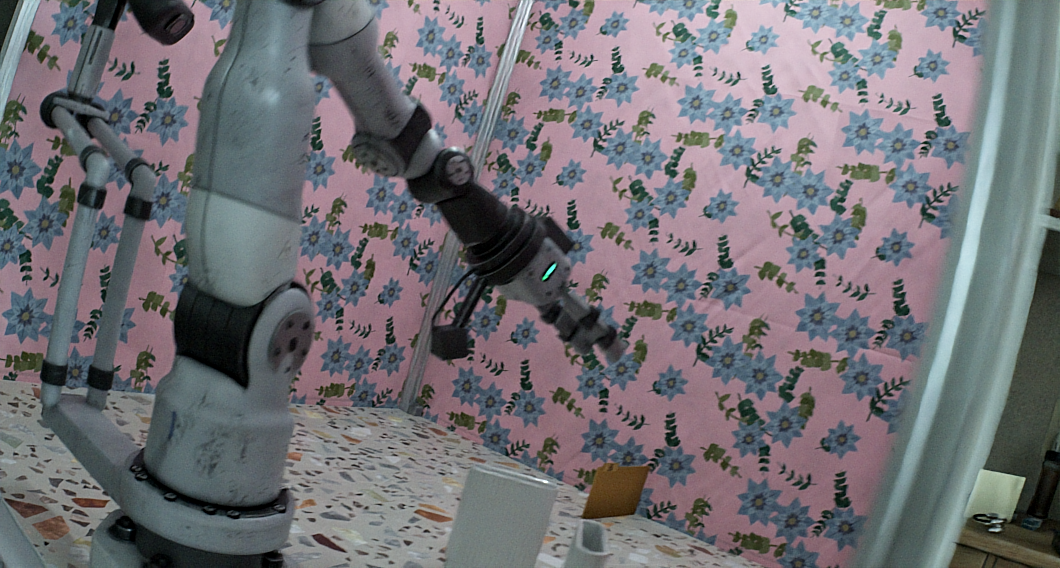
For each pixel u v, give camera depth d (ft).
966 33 3.045
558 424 3.917
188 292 1.497
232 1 2.983
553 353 3.995
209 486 1.442
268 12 1.318
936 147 3.082
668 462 3.567
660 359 3.672
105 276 2.829
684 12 3.866
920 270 3.061
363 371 4.138
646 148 3.878
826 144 3.371
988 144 0.625
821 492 3.152
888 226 3.166
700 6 3.820
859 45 3.332
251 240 1.399
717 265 3.586
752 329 3.448
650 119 3.889
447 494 3.126
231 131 1.338
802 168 3.421
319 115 3.513
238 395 1.472
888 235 3.161
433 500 2.996
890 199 3.175
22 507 1.696
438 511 2.883
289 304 1.520
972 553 3.013
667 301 3.698
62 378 1.760
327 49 1.513
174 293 3.114
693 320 3.611
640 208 3.849
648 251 3.791
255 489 1.503
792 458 3.251
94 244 2.759
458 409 4.267
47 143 2.498
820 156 3.380
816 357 3.265
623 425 3.723
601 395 3.812
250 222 1.389
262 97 1.332
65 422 1.713
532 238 2.061
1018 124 0.610
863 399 3.120
